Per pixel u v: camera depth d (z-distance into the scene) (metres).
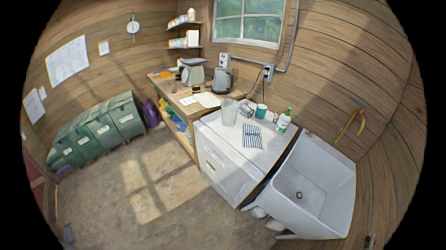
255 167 0.528
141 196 0.950
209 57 1.249
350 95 0.425
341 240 0.154
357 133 0.319
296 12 0.422
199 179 1.246
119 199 0.828
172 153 1.497
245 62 0.941
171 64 1.826
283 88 0.793
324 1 0.249
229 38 1.010
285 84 0.767
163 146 1.574
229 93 1.024
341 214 0.294
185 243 0.660
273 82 0.835
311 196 0.605
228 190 0.804
